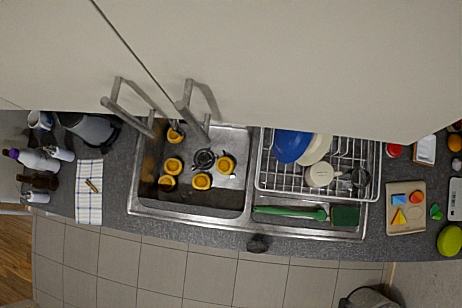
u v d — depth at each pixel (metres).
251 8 0.186
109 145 1.044
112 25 0.224
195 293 1.806
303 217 0.957
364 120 0.379
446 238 0.824
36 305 1.828
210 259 1.837
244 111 0.419
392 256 0.901
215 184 1.167
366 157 0.964
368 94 0.295
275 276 1.784
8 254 1.960
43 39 0.237
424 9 0.141
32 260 1.933
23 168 1.075
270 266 1.798
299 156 0.837
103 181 1.031
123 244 1.898
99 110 0.499
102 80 0.350
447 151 0.938
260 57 0.256
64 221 1.961
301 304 1.738
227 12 0.194
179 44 0.248
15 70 0.315
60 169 1.056
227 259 1.828
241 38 0.228
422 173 0.937
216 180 1.169
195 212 0.986
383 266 1.728
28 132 1.088
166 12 0.199
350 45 0.211
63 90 0.398
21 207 2.015
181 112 0.309
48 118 1.063
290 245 0.942
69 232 1.944
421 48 0.186
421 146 0.929
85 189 1.030
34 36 0.228
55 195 1.041
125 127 1.058
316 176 0.856
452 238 0.817
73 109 0.507
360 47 0.210
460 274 0.918
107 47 0.260
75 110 0.514
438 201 0.913
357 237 0.923
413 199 0.896
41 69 0.315
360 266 1.744
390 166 0.953
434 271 1.153
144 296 1.827
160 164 1.193
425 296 1.164
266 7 0.183
